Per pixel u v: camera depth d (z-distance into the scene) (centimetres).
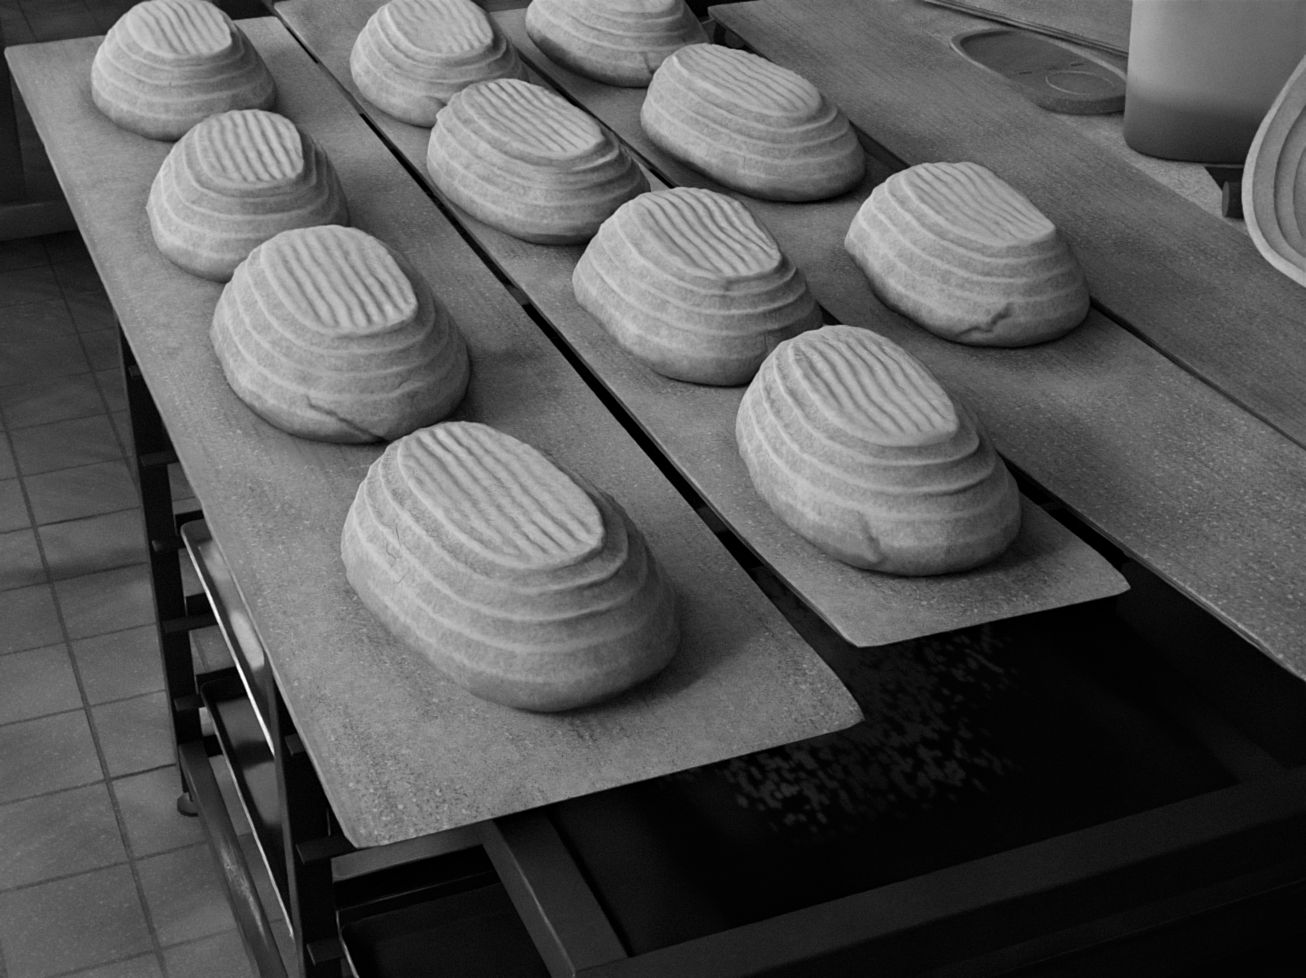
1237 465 118.9
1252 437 122.2
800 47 184.6
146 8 175.7
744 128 154.4
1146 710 117.7
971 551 106.2
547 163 146.1
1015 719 116.9
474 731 96.4
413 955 157.2
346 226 144.7
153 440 205.6
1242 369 130.7
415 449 106.9
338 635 103.6
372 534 104.3
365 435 119.6
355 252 128.4
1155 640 179.5
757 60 163.7
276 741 150.2
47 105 173.0
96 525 283.1
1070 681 120.2
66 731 241.9
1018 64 182.5
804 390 113.5
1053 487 116.4
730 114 155.3
